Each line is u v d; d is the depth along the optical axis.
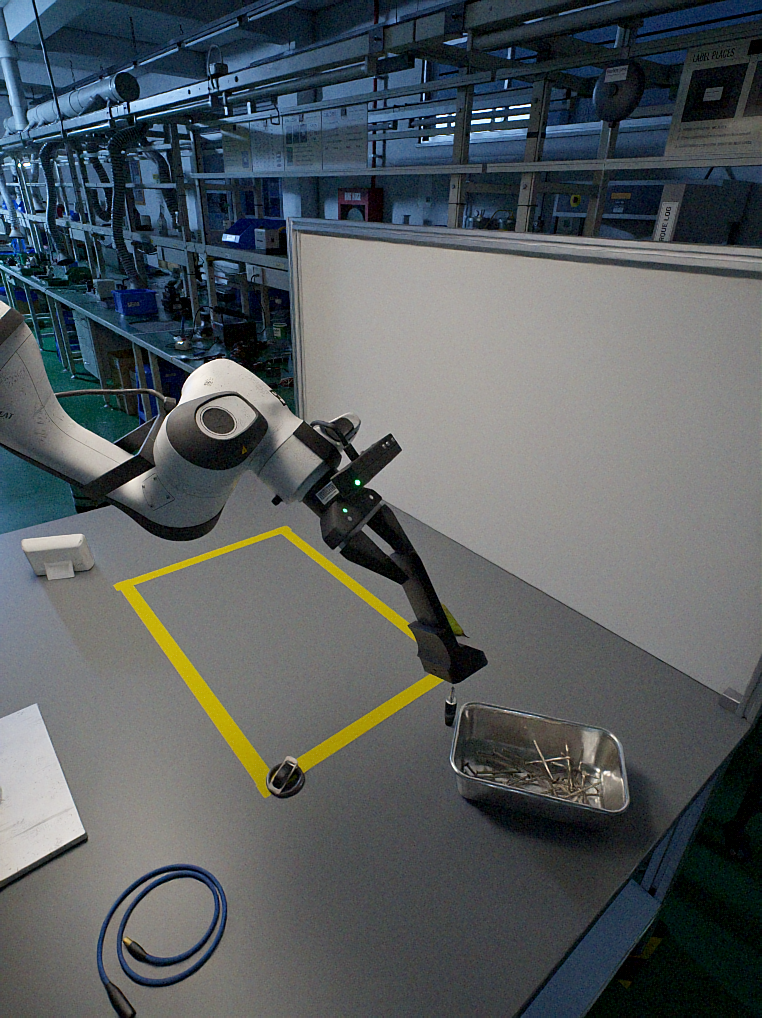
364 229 1.437
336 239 1.569
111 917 0.720
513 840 0.818
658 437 1.029
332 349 1.728
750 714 1.011
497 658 1.144
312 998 0.653
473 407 1.352
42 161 5.461
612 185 4.152
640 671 1.123
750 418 0.907
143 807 0.848
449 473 1.480
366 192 6.480
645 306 0.983
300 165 2.533
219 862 0.781
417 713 1.016
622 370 1.046
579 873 0.781
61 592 1.298
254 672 1.093
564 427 1.174
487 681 1.088
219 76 2.266
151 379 3.995
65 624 1.202
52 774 0.880
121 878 0.761
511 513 1.353
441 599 1.310
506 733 0.951
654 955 1.380
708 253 0.868
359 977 0.671
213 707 1.016
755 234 3.937
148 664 1.105
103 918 0.719
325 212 7.493
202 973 0.671
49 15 6.037
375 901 0.743
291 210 7.610
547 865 0.789
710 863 1.576
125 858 0.783
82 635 1.174
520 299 1.170
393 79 6.013
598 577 1.213
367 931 0.713
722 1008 1.295
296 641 1.173
